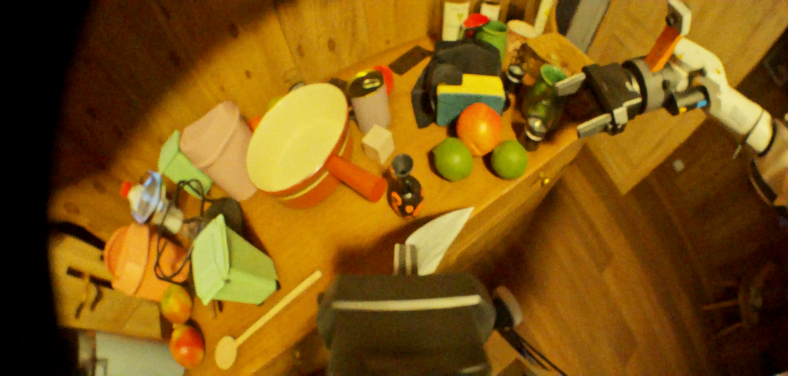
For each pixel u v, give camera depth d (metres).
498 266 1.247
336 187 0.358
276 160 0.360
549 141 0.467
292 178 0.356
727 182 1.025
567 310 1.187
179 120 0.225
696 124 0.801
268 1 0.246
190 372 0.181
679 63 0.206
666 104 0.249
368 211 0.360
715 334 1.161
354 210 0.358
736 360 0.865
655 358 1.085
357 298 0.115
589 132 0.294
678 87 0.228
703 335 1.156
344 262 0.325
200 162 0.210
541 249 1.313
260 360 0.239
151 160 0.194
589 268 1.300
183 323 0.210
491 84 0.394
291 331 0.270
